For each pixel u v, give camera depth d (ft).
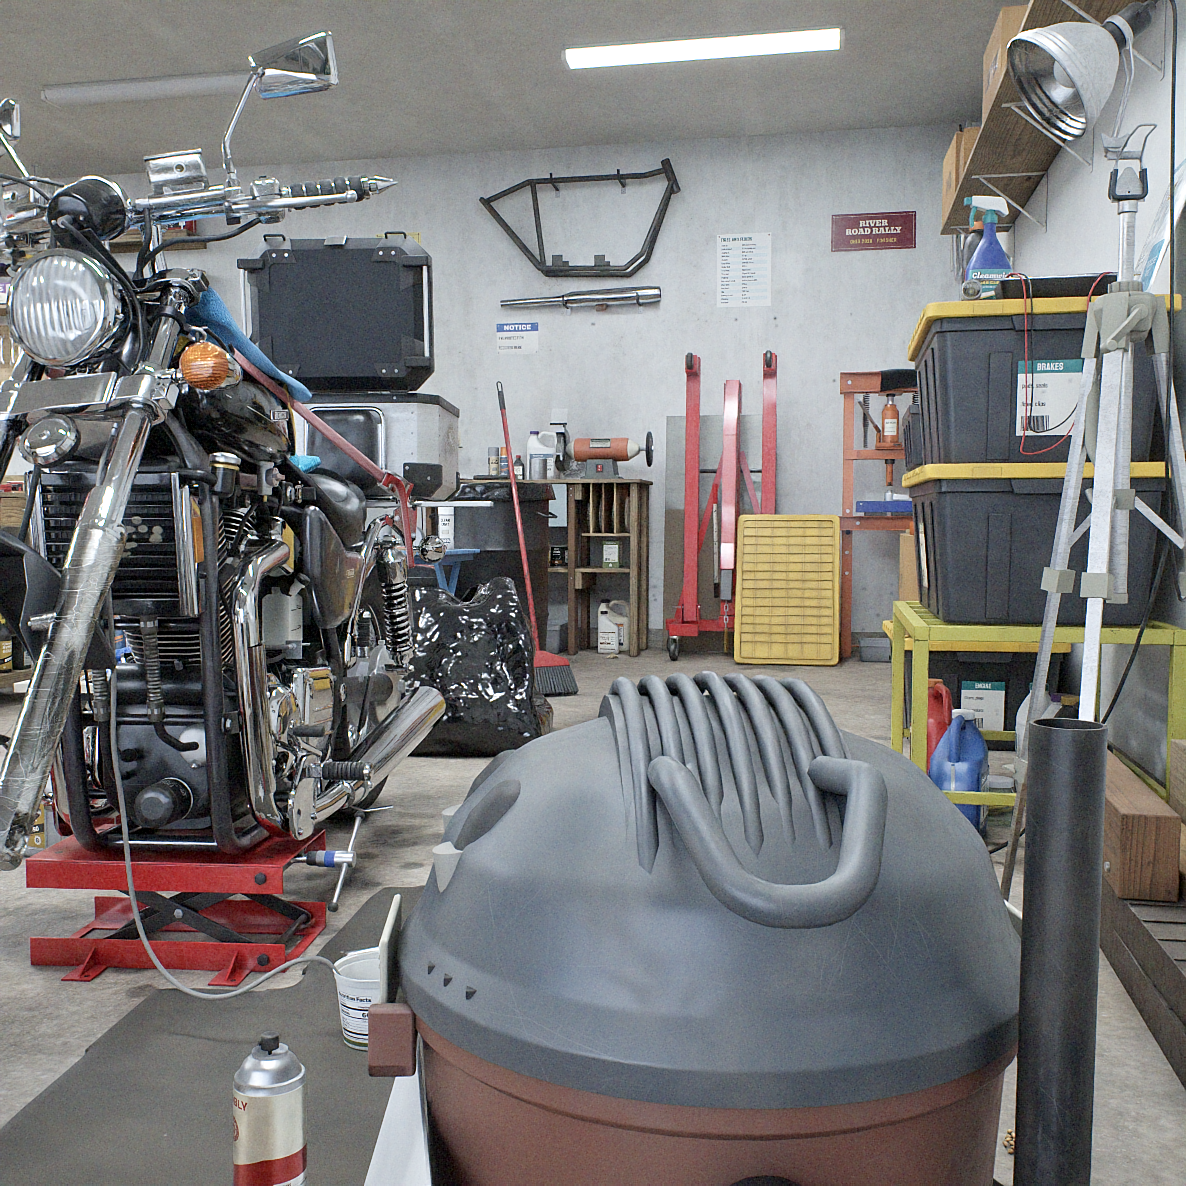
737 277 22.356
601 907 2.808
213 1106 4.973
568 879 2.876
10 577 5.184
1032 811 2.796
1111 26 5.791
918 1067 2.722
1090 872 2.746
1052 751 2.744
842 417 22.161
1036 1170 2.810
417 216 23.457
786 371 22.302
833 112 20.895
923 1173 2.855
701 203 22.405
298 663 7.721
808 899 2.388
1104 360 5.809
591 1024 2.732
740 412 21.280
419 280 9.572
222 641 6.561
